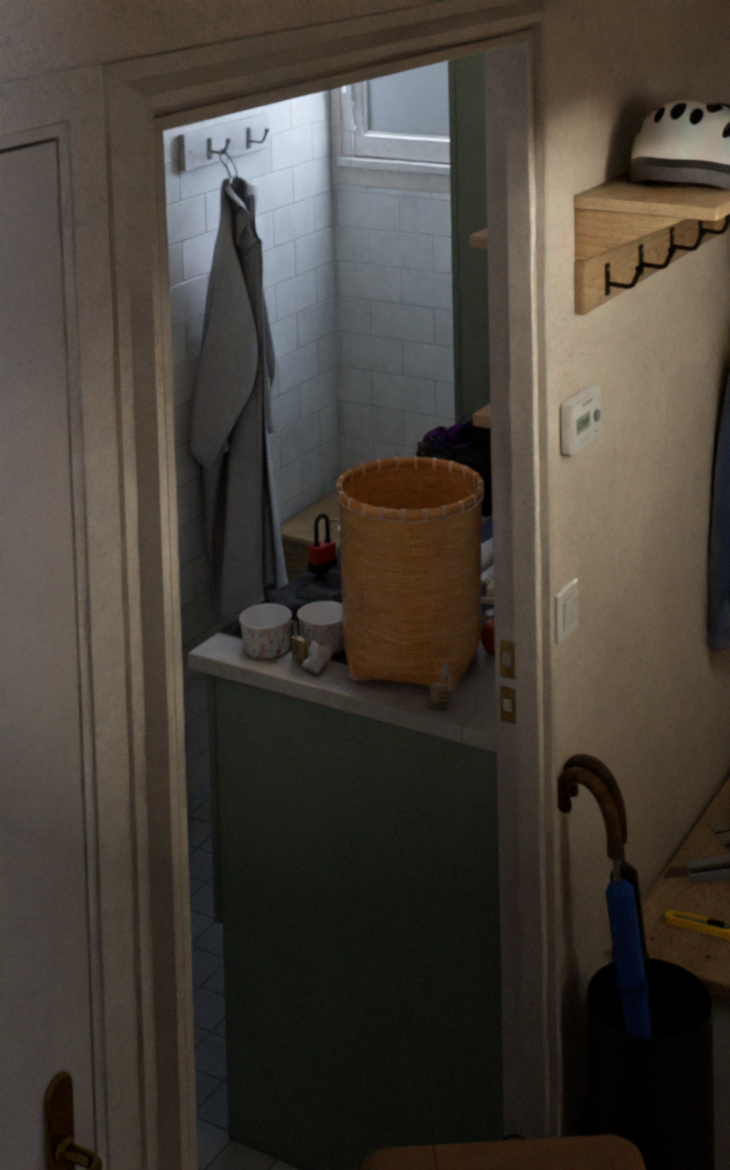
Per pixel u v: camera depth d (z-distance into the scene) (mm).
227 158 4323
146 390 1812
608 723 3008
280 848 3101
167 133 4139
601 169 2885
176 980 1897
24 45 1650
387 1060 3033
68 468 1736
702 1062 2789
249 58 1962
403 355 4751
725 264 3452
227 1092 3231
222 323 4188
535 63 2616
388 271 4743
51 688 1730
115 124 1764
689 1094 2776
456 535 2963
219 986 3658
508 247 2648
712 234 3318
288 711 3056
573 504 2840
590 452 2893
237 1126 3227
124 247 1785
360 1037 3058
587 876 2951
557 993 2800
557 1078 2816
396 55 2265
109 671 1800
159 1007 1895
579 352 2837
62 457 1727
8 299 1649
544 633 2728
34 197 1674
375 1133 3065
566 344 2790
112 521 1792
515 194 2631
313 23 2092
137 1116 1879
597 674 2957
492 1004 2908
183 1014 1911
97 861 1803
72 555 1748
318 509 4716
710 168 2777
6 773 1680
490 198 2674
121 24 1775
